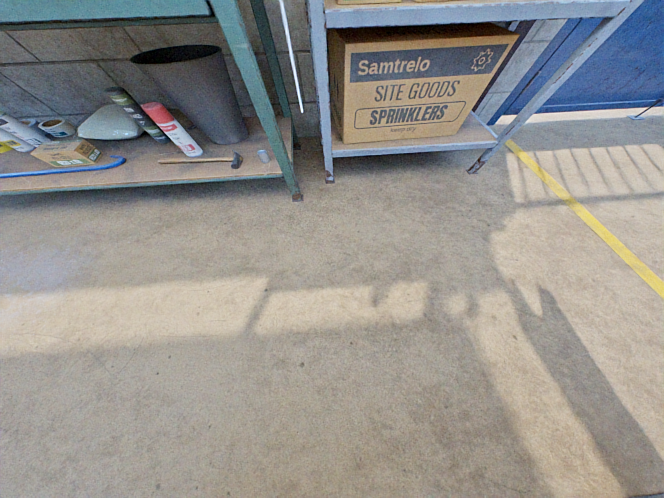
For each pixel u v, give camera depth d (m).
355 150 0.778
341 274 0.699
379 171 0.996
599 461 0.446
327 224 0.820
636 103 1.159
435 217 0.832
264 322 0.616
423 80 0.607
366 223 0.820
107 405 0.512
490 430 0.476
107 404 0.513
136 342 0.590
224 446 0.468
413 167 1.009
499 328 0.598
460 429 0.478
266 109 0.491
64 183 0.696
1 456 0.464
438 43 0.524
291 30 0.730
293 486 0.432
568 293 0.652
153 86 0.864
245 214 0.855
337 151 0.776
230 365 0.556
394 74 0.581
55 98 0.877
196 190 0.940
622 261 0.711
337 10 0.411
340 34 0.548
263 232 0.802
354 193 0.915
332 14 0.415
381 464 0.448
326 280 0.688
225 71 0.624
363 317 0.620
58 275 0.712
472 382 0.527
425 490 0.427
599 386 0.519
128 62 0.779
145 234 0.805
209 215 0.855
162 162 0.737
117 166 0.744
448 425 0.482
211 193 0.927
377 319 0.616
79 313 0.638
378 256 0.736
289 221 0.831
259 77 0.427
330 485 0.432
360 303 0.643
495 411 0.495
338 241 0.774
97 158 0.763
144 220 0.844
